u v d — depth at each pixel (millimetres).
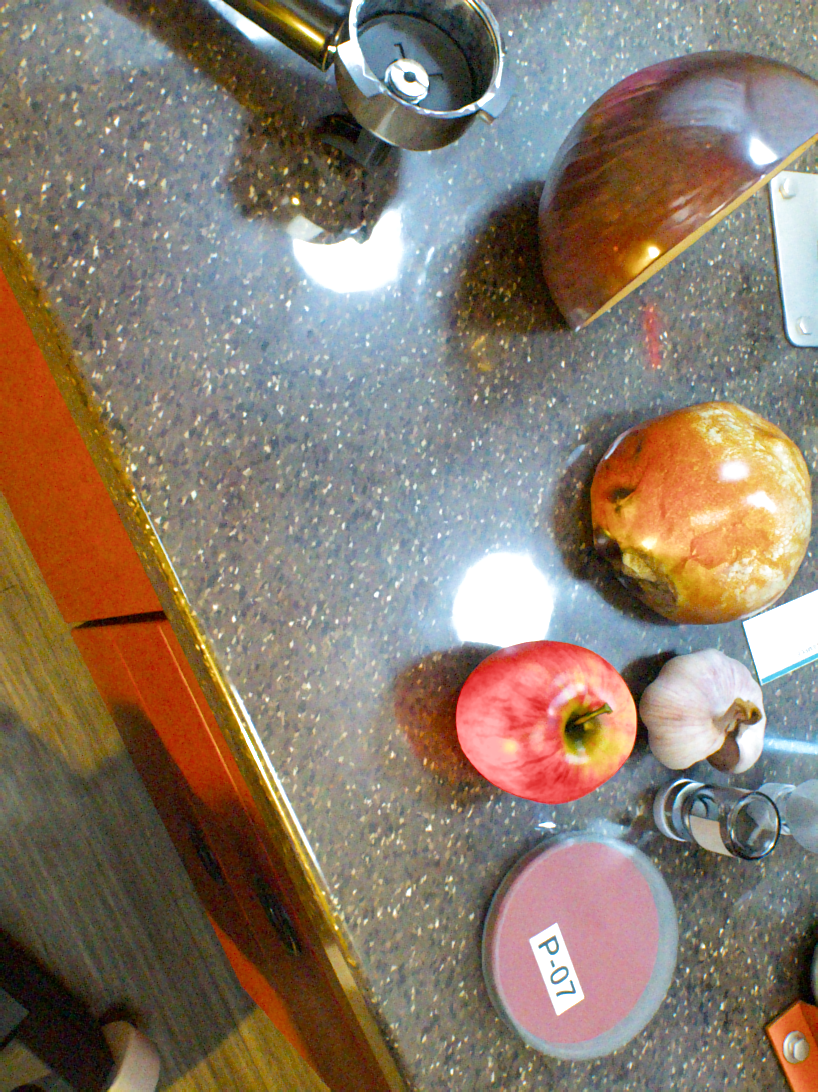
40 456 750
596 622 454
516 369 447
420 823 411
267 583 393
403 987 403
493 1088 415
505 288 448
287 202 409
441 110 394
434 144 385
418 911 408
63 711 1209
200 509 385
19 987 1000
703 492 414
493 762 380
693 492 415
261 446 397
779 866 485
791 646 497
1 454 948
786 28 531
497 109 373
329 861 395
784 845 487
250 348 398
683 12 503
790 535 423
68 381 378
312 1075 1297
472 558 431
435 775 416
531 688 375
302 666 396
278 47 413
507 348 446
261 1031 1275
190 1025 1240
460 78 399
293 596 397
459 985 413
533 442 448
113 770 1227
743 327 502
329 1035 750
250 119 406
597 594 455
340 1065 767
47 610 1211
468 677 405
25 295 378
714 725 430
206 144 397
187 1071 1235
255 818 631
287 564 397
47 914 1185
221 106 401
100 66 383
